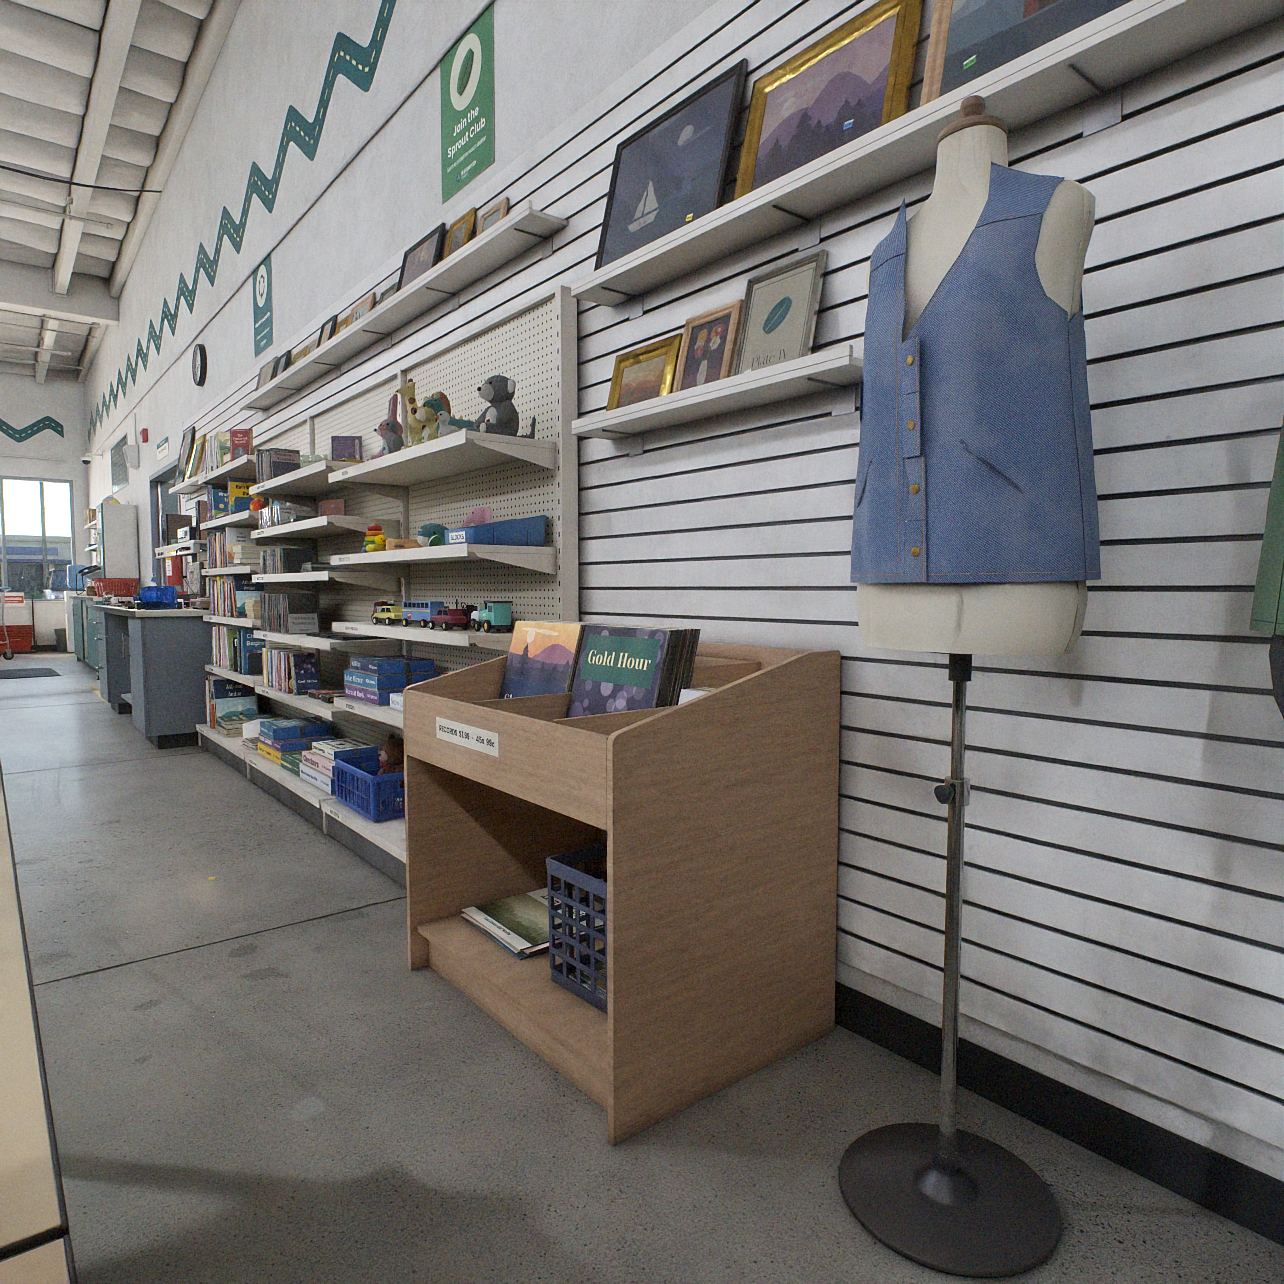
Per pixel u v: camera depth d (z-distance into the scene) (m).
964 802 1.295
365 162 3.857
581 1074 1.642
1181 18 1.177
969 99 1.230
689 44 2.116
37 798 3.929
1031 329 1.116
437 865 2.196
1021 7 1.375
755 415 1.993
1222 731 1.268
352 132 3.968
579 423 2.321
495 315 2.938
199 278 6.618
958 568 1.162
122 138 7.128
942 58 1.481
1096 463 1.395
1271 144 1.188
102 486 11.999
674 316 2.204
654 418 2.129
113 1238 1.262
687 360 2.121
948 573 1.175
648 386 2.246
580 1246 1.253
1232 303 1.234
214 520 4.811
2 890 0.641
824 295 1.819
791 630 1.933
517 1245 1.254
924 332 1.168
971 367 1.124
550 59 2.640
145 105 6.696
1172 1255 1.229
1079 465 1.135
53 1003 1.983
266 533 3.972
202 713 5.264
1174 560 1.310
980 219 1.159
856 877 1.817
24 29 5.741
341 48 4.036
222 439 4.827
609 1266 1.215
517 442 2.457
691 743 1.547
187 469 7.170
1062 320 1.129
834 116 1.715
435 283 3.054
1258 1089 1.248
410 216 3.498
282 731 4.002
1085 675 1.436
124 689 6.564
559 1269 1.210
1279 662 0.897
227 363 6.016
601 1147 1.477
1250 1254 1.229
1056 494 1.122
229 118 5.723
